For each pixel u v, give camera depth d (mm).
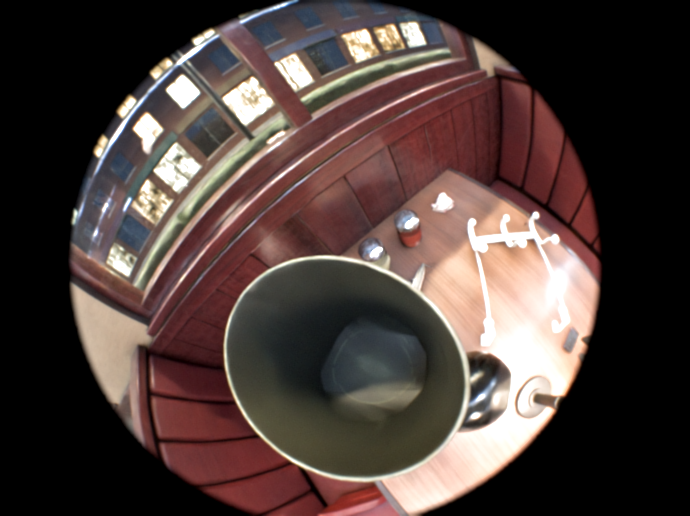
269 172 377
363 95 337
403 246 511
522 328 274
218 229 383
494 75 338
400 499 186
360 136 384
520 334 271
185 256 388
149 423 246
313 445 144
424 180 551
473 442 208
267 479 371
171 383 430
